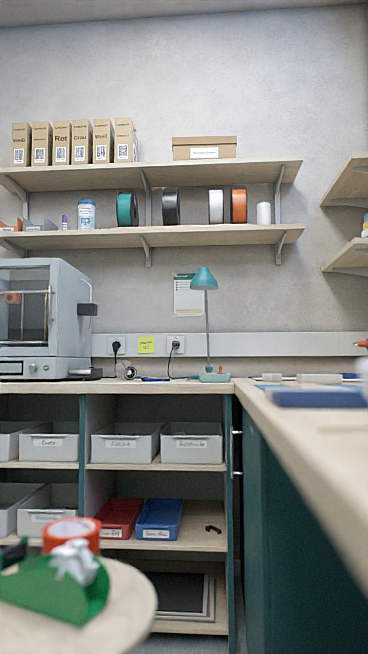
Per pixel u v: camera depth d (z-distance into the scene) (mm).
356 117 2061
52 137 1983
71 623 564
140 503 1803
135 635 548
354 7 2105
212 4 2106
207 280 1703
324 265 1944
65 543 686
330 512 262
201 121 2121
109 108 2165
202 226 1831
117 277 2091
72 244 2026
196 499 1953
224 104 2118
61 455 1552
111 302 2083
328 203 1994
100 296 2090
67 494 1871
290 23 2125
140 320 2065
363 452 328
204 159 1873
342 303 1995
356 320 1984
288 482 876
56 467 1516
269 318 2017
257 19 2140
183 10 2142
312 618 852
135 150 2029
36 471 2022
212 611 1522
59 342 1587
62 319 1621
